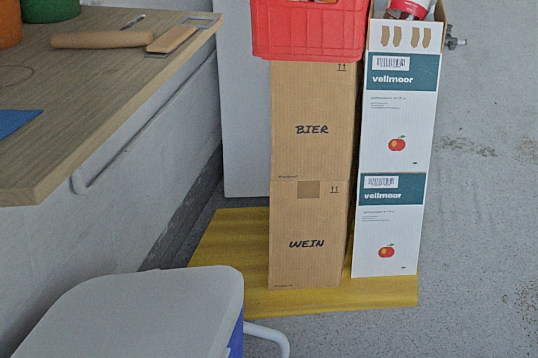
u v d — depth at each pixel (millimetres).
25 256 777
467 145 1786
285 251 1141
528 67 2443
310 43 903
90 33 588
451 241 1384
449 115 1952
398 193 1143
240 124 1315
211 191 1452
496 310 1221
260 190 1406
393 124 1066
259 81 1271
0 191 400
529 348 1153
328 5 874
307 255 1153
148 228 1119
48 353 717
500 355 1131
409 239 1202
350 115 1018
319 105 999
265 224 1344
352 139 1084
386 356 1101
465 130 1871
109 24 657
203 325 752
